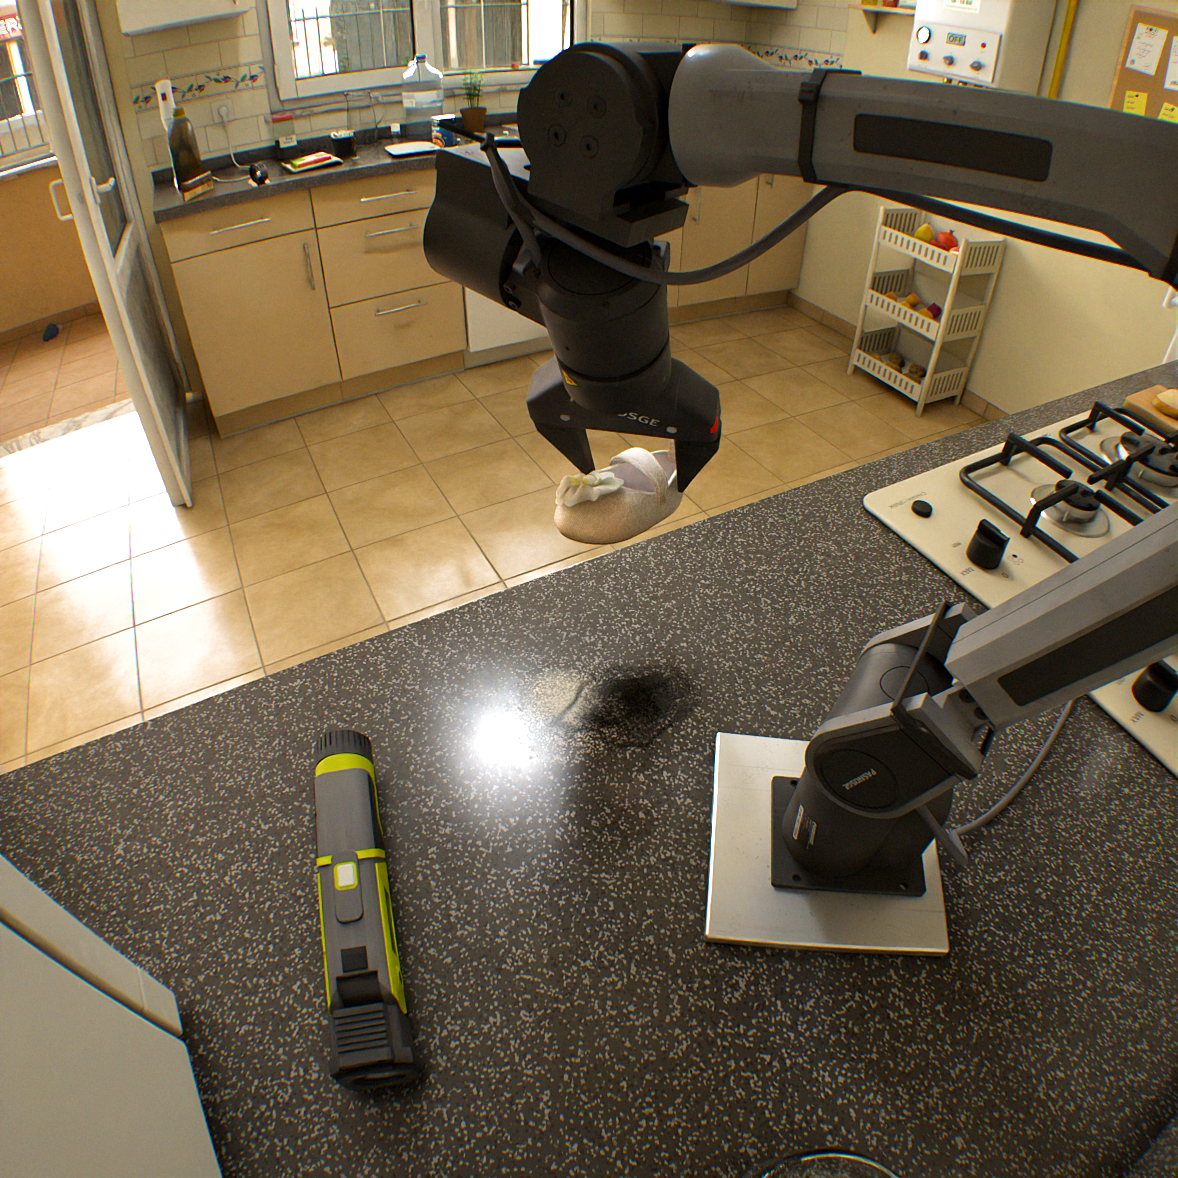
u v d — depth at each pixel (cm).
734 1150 31.6
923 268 272.7
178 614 186.1
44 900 25.3
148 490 230.5
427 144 230.0
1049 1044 34.2
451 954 39.7
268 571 199.4
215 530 213.5
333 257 229.0
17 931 22.5
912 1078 33.7
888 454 249.2
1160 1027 33.8
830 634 59.1
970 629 30.6
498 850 44.9
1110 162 15.6
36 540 210.7
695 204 284.4
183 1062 31.4
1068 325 224.7
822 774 35.1
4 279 329.4
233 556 204.2
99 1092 22.0
